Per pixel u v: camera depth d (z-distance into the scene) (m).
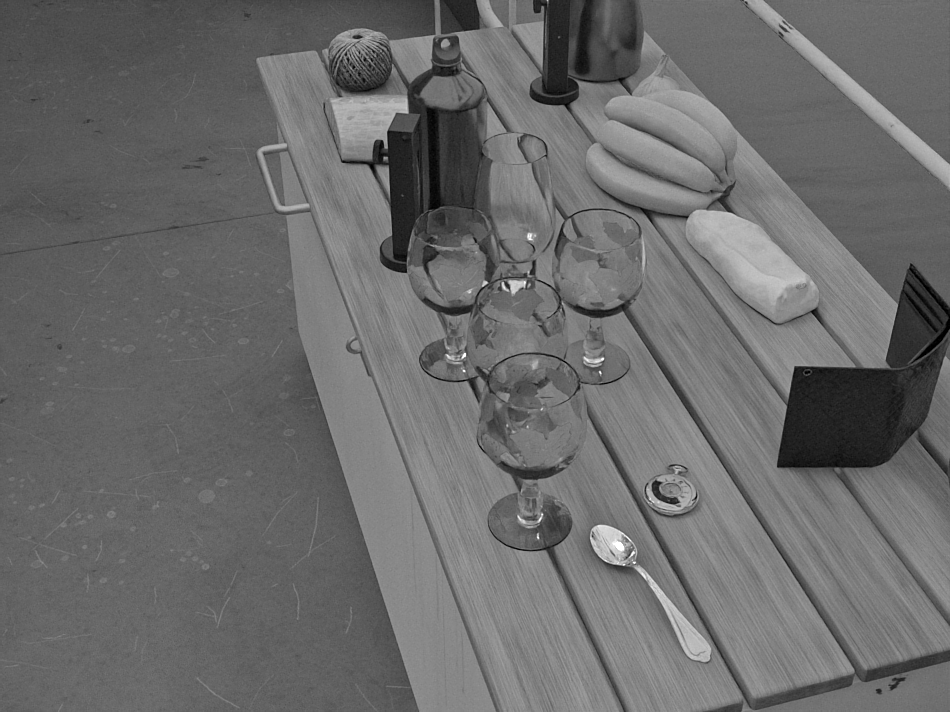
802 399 1.091
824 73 1.472
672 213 1.443
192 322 2.100
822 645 0.987
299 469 1.834
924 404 1.157
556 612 1.013
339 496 1.792
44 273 2.208
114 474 1.828
